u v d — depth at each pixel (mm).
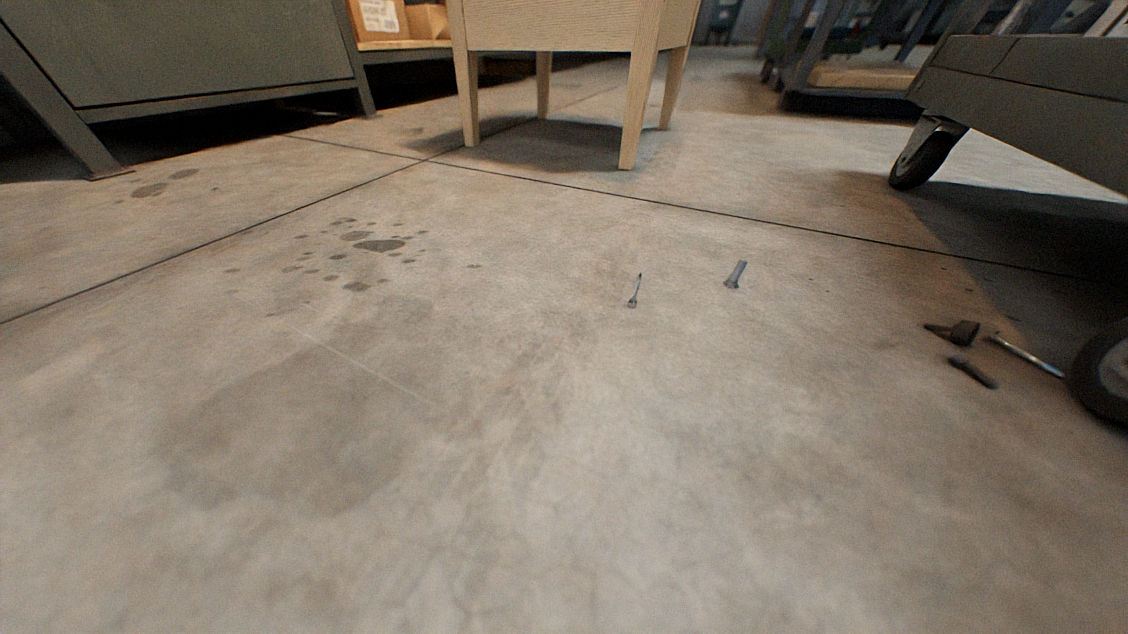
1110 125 271
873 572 182
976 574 181
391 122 1152
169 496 216
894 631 164
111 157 718
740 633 164
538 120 1155
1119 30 400
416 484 220
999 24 492
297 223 531
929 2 1411
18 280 412
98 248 474
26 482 223
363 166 763
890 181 631
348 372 294
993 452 233
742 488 216
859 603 172
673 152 828
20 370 299
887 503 208
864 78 1073
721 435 245
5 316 358
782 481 219
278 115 1278
